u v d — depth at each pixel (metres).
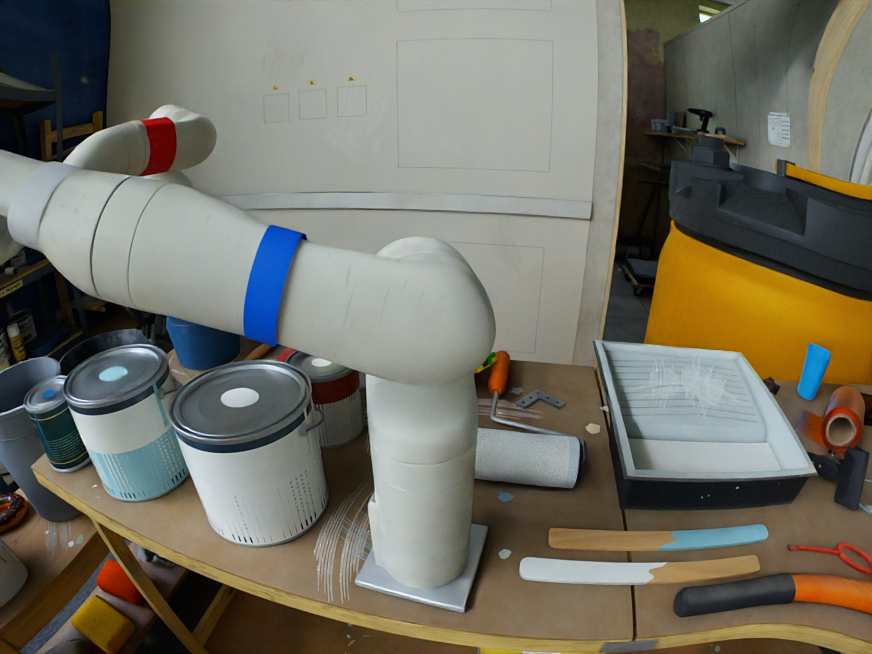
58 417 0.493
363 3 1.536
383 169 1.816
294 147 1.850
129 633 0.769
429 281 0.272
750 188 0.963
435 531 0.372
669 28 3.635
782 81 1.632
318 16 1.588
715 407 0.631
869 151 1.244
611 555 0.443
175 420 0.423
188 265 0.247
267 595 0.420
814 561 0.357
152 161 0.438
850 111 1.213
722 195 0.952
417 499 0.354
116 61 1.797
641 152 4.313
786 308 0.847
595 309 1.872
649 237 4.657
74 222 0.226
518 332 1.986
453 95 1.639
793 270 0.829
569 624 0.367
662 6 3.530
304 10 1.583
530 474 0.526
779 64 1.618
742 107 2.262
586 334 1.925
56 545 0.616
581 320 1.905
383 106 1.709
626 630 0.349
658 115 4.105
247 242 0.255
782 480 0.437
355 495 0.542
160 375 0.502
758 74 1.896
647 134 4.219
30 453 0.597
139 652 0.855
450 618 0.383
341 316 0.269
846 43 1.137
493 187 1.757
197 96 1.826
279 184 1.933
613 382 0.701
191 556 0.430
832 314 0.765
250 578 0.415
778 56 1.609
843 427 0.547
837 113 1.230
